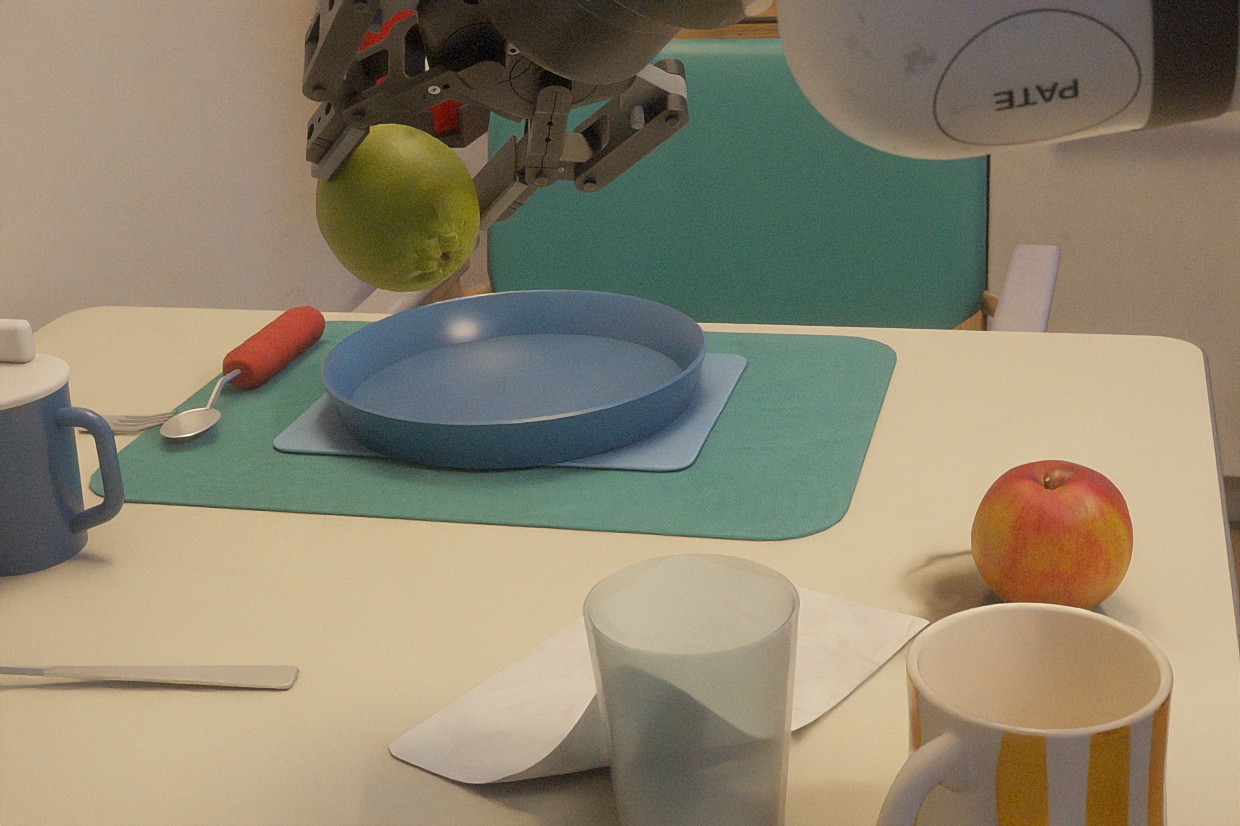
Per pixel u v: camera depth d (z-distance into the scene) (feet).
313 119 2.144
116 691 2.524
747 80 5.023
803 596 2.656
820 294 5.059
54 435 2.864
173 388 3.688
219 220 5.175
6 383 2.841
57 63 4.341
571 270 5.234
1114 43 1.167
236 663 2.579
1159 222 7.567
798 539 2.846
